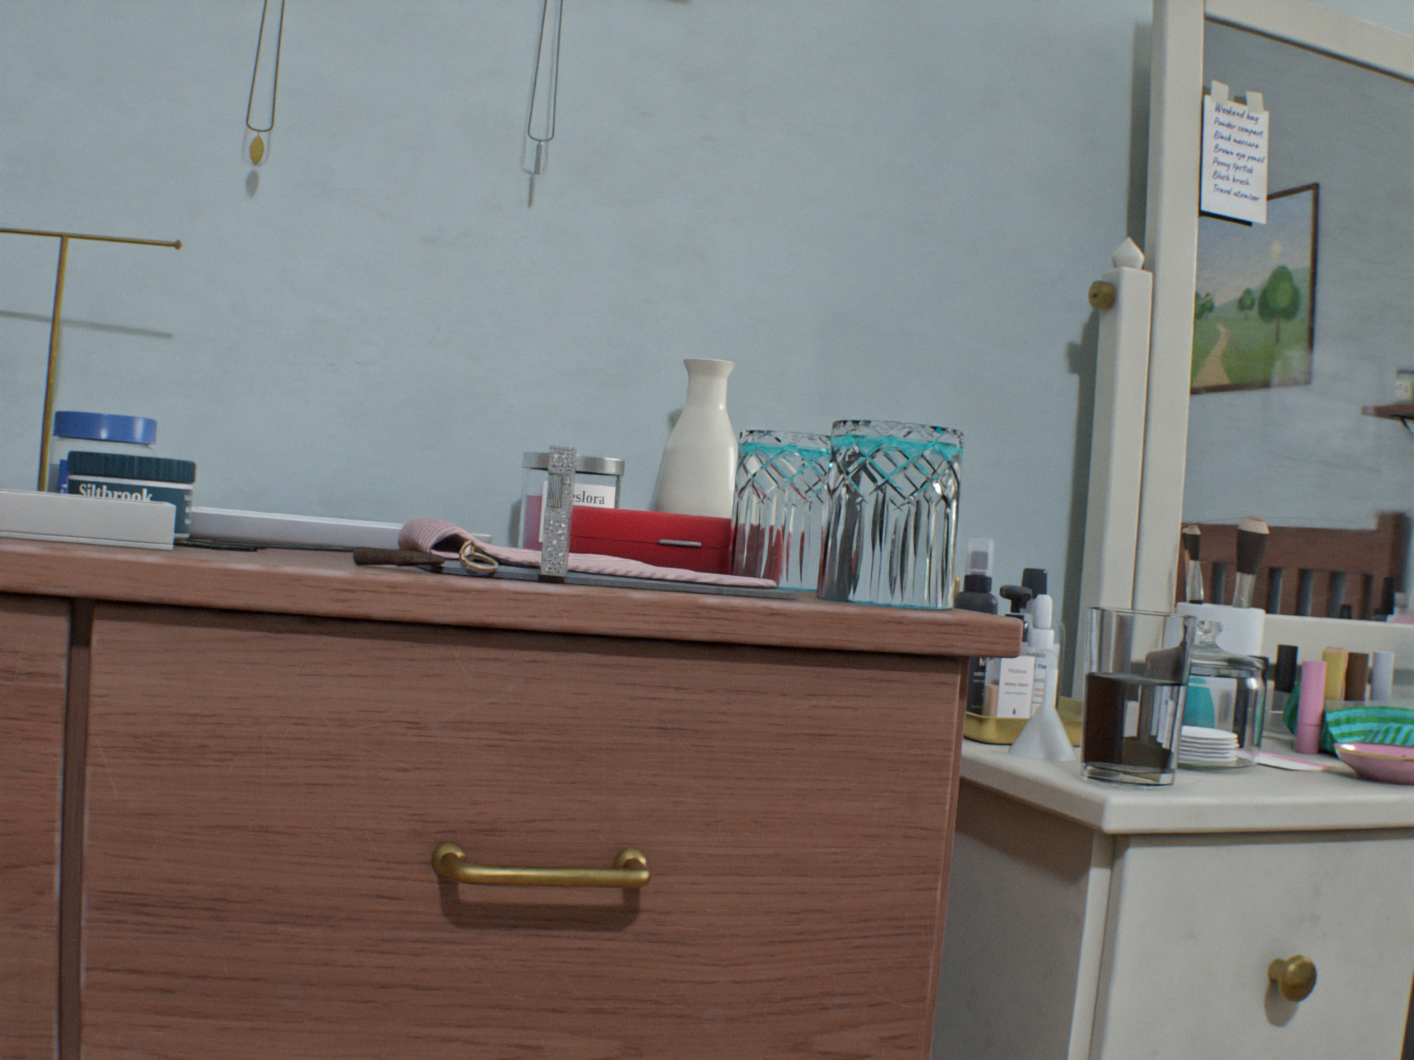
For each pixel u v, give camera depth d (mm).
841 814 840
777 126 1326
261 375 1198
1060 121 1413
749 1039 827
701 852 815
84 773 720
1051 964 967
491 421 1256
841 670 837
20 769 707
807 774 833
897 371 1366
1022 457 1407
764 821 826
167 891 730
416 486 1239
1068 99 1416
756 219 1322
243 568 725
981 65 1386
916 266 1370
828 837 838
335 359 1216
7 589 691
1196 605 1275
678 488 1205
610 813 799
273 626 744
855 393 1354
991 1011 1033
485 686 778
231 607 725
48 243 1142
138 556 710
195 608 736
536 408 1268
